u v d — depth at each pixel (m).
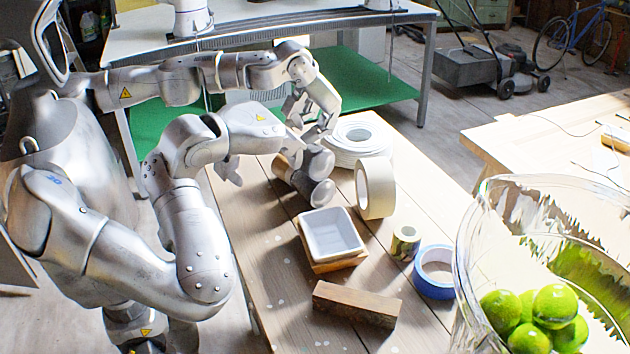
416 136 2.565
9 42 0.330
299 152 0.548
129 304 0.582
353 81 2.731
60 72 0.399
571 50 3.580
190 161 0.420
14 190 0.314
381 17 2.010
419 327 0.554
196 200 0.413
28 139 0.347
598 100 1.404
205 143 0.422
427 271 0.644
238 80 0.571
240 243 0.705
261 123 0.481
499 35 4.781
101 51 3.677
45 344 1.262
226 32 1.763
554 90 3.301
